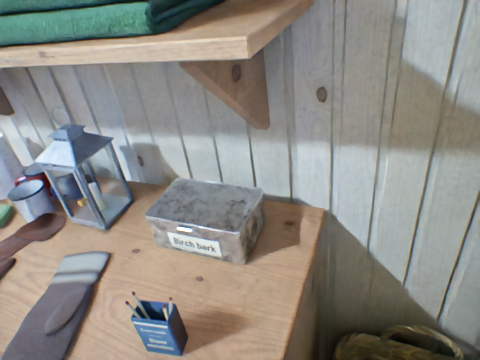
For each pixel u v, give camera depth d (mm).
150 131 809
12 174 930
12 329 574
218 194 677
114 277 641
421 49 497
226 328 522
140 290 606
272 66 600
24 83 884
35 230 779
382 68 532
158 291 599
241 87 516
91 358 510
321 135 639
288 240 660
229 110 686
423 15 473
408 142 582
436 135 564
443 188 604
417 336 848
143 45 338
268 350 484
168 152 821
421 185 617
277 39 570
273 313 532
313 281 762
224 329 521
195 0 457
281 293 561
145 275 635
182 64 393
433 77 511
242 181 781
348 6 502
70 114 891
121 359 502
